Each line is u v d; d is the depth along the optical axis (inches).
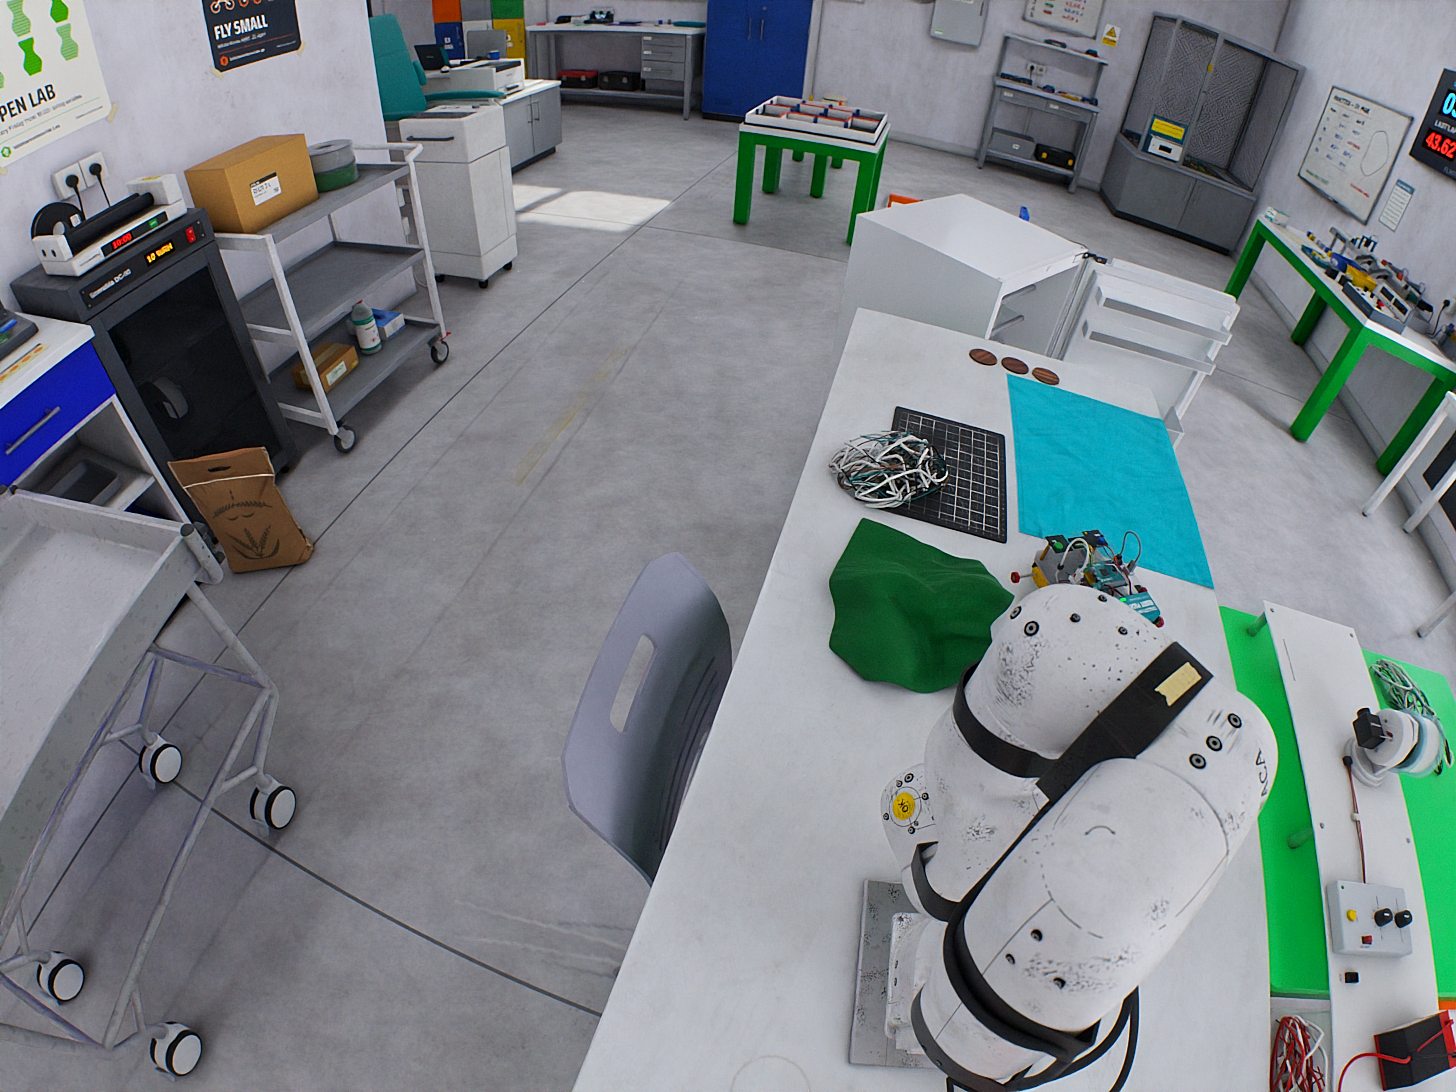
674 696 34.93
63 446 59.01
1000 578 37.37
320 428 90.10
